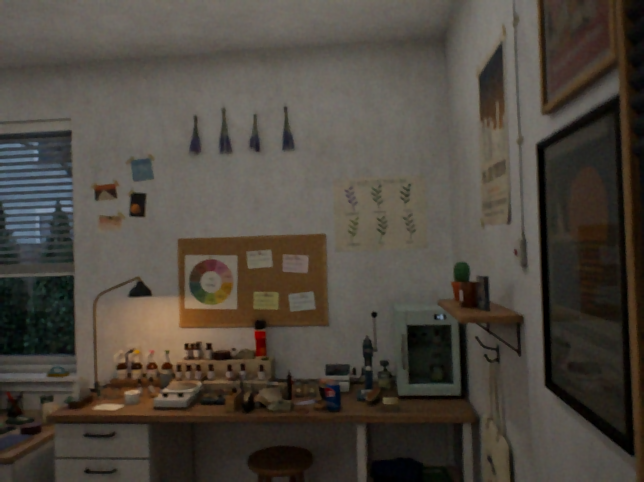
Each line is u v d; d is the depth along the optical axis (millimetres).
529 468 1530
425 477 2598
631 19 790
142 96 3043
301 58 2954
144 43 2835
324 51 2942
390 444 2872
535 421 1458
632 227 786
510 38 1585
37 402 3078
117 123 3056
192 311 2981
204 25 2636
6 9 2406
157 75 3036
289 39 2840
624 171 801
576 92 1079
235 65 2991
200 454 2976
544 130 1308
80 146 3076
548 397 1342
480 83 2010
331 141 2930
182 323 2986
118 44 2838
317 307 2911
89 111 3074
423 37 2867
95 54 2967
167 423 2596
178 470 2720
